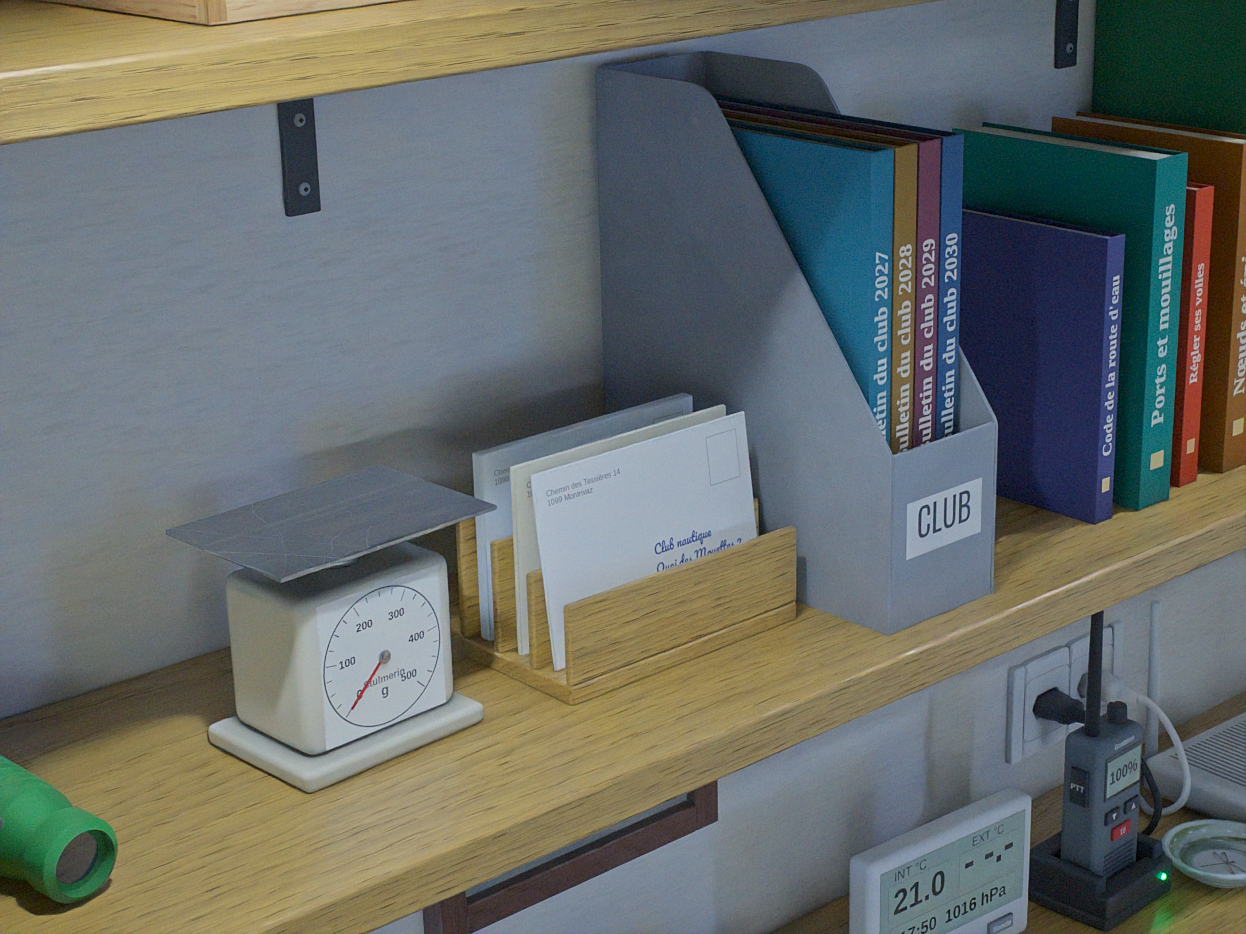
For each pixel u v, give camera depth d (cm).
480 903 147.9
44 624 123.8
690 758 118.2
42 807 104.0
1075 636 191.1
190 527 115.6
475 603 129.1
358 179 131.2
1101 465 146.8
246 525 115.7
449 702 121.1
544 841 112.3
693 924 166.2
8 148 116.1
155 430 125.8
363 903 105.2
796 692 124.1
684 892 164.7
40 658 124.2
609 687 124.5
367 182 131.7
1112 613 194.1
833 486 131.7
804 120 135.7
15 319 118.5
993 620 133.5
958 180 130.0
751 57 141.8
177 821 111.4
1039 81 171.1
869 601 131.7
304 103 126.8
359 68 94.6
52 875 101.8
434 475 140.0
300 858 107.5
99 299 121.6
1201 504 151.1
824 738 171.6
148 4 97.5
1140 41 170.0
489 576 127.6
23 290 118.5
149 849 108.7
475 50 98.4
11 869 103.9
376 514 116.8
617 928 160.7
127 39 91.6
